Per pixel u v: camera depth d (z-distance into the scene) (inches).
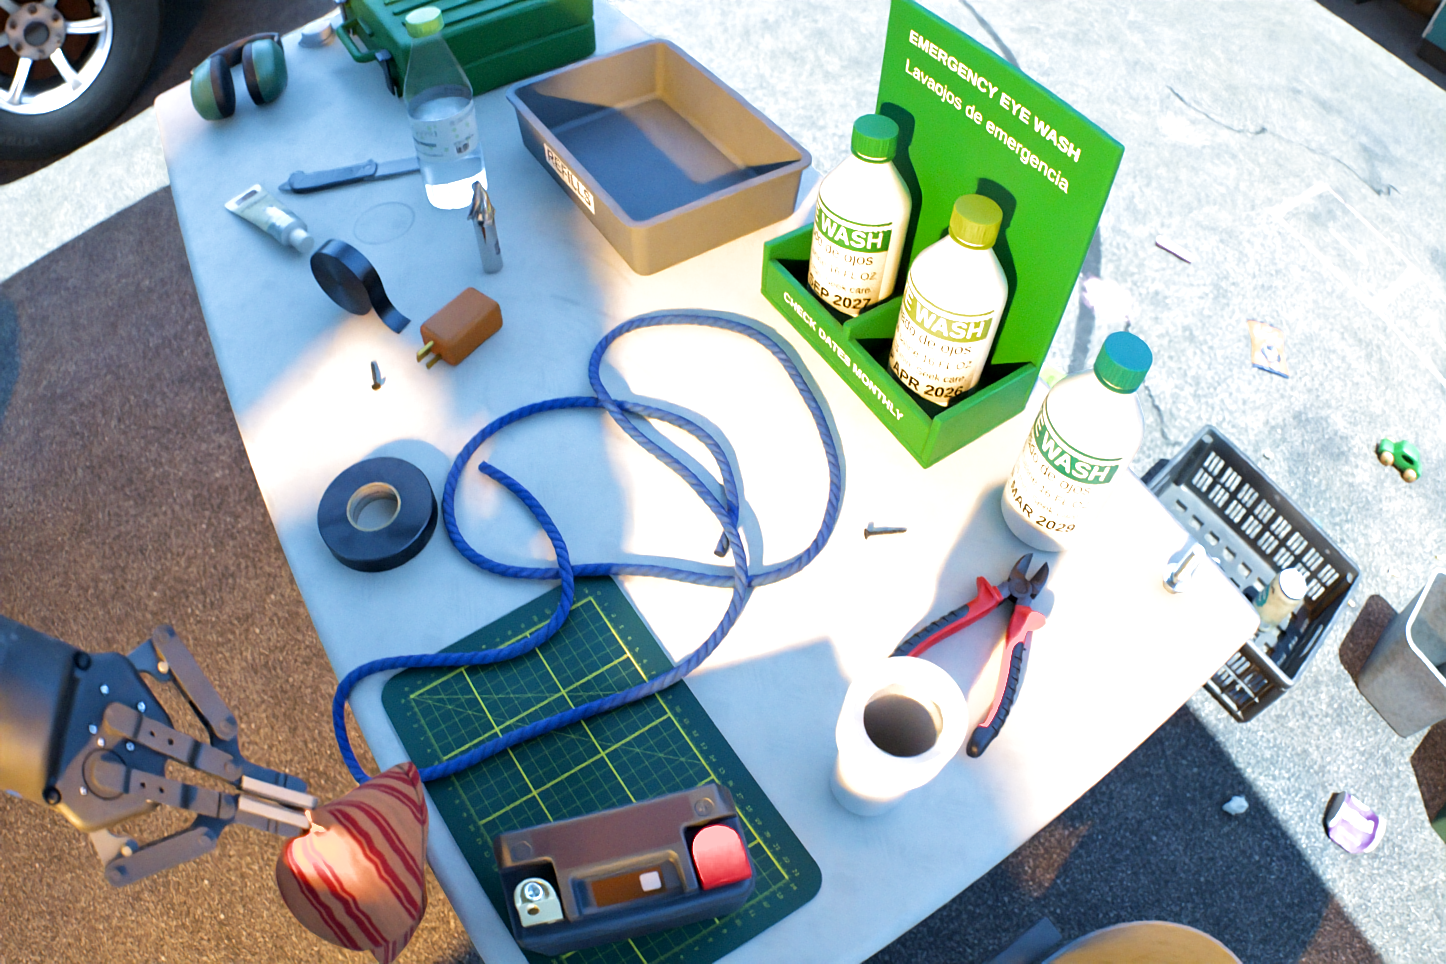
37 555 57.68
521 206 34.46
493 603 25.28
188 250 33.65
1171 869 47.80
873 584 25.84
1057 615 25.33
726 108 34.92
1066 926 46.28
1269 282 76.40
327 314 31.29
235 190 35.56
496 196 34.81
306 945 44.57
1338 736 51.90
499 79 38.69
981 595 24.97
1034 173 23.56
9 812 46.49
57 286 74.11
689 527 26.76
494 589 25.52
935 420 26.20
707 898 18.21
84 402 65.94
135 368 67.96
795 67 91.61
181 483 61.72
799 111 86.88
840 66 92.05
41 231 79.24
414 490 26.38
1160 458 64.59
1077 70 94.98
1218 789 50.49
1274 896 46.09
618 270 32.51
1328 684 54.14
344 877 15.29
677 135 36.83
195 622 55.62
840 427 28.84
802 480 27.73
